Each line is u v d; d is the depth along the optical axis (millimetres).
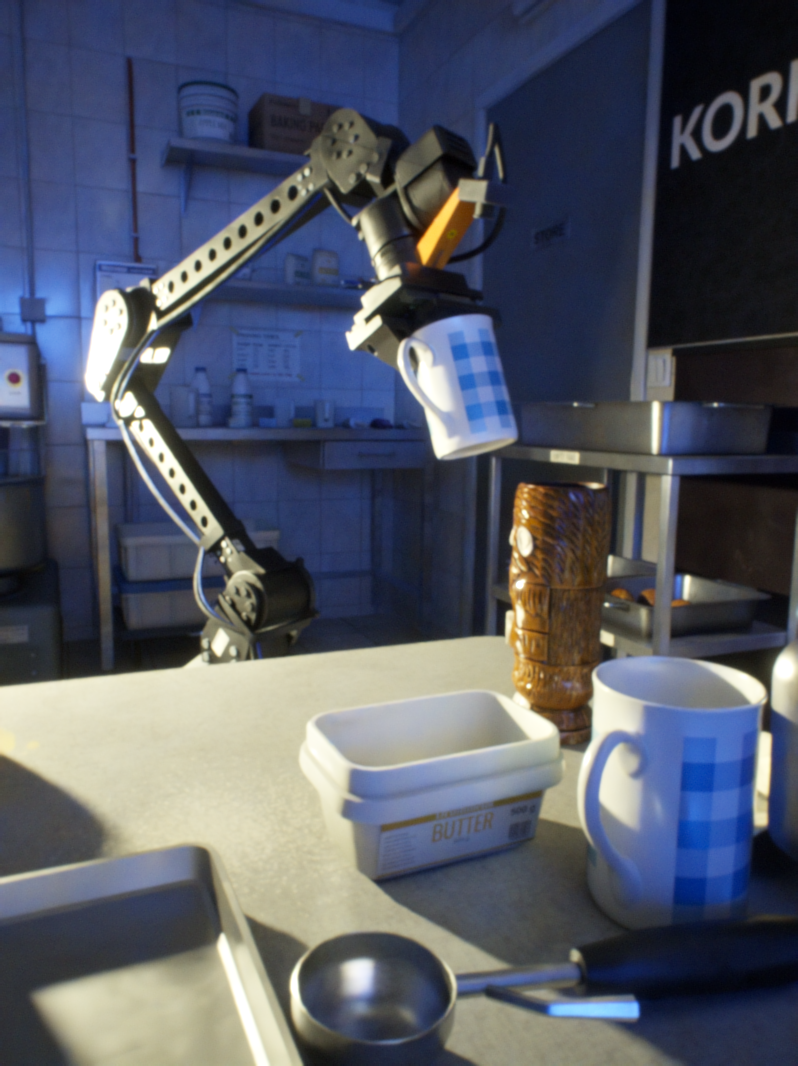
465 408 670
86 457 3302
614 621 1598
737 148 1819
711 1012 312
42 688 663
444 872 405
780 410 1755
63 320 3200
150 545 2934
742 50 1794
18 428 2716
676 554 2073
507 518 2878
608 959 302
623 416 1541
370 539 3843
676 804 342
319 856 418
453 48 3104
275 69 3386
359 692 665
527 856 421
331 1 3396
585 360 2414
